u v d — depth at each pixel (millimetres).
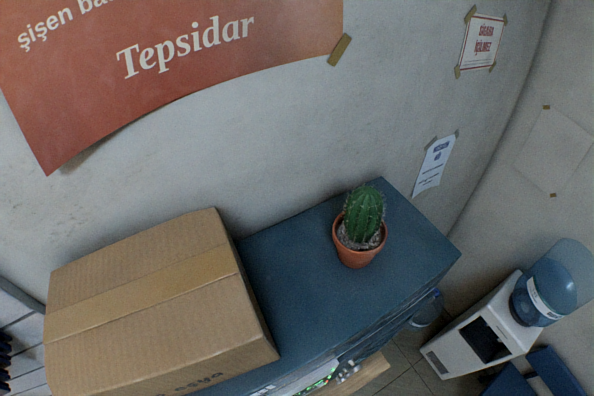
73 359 201
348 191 565
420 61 426
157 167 317
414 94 482
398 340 1775
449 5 356
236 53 272
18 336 297
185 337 232
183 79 260
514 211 1025
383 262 449
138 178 310
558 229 825
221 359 242
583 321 755
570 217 756
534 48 613
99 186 282
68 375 188
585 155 622
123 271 281
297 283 430
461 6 368
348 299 408
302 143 427
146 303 253
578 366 781
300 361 347
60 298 250
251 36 266
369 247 400
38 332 326
